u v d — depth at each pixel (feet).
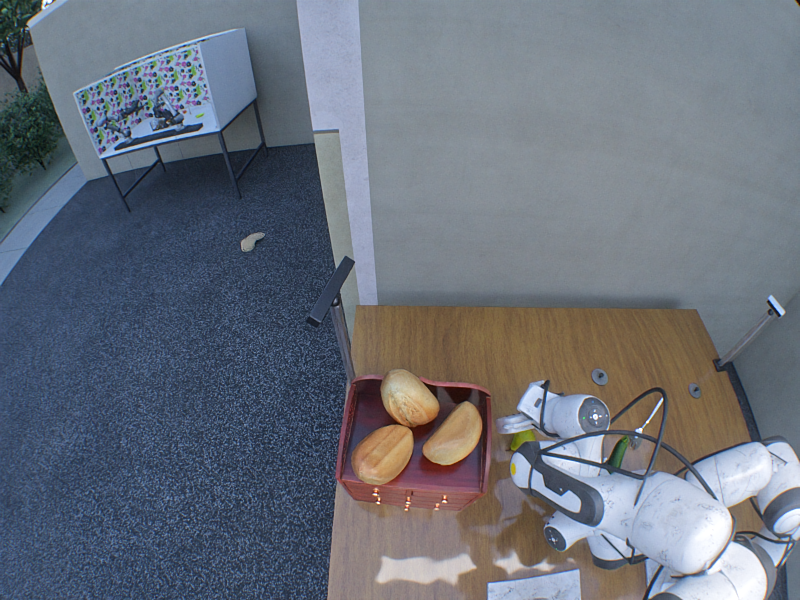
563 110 2.660
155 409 5.973
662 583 1.981
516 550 2.522
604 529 1.171
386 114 2.843
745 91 1.953
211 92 7.868
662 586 1.946
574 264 4.125
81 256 9.407
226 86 8.599
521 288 4.513
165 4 8.014
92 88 7.676
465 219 3.713
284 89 11.406
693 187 3.015
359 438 2.346
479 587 2.328
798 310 4.058
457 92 2.650
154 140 8.810
